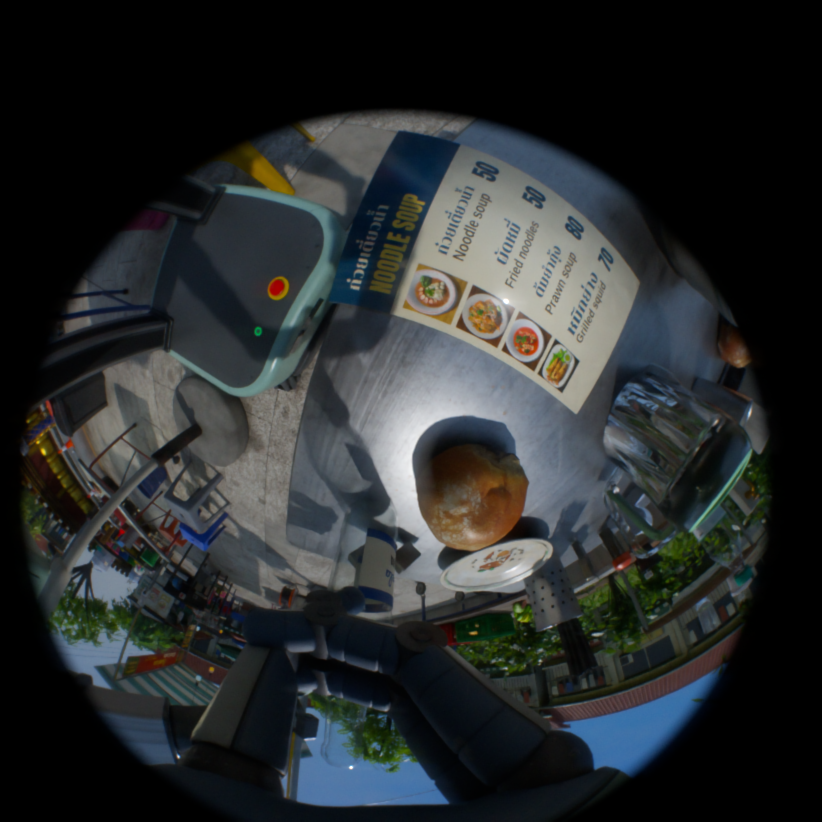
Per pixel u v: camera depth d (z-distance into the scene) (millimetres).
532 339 87
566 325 74
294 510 215
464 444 149
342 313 89
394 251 60
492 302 76
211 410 509
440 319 88
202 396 467
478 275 66
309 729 81
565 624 194
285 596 1878
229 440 603
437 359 108
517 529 225
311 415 136
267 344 280
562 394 108
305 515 220
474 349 101
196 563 1713
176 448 440
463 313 84
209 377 306
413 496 190
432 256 61
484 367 108
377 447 155
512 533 231
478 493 121
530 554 255
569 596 220
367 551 148
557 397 110
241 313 225
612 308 51
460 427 139
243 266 156
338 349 104
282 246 148
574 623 186
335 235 151
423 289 76
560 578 249
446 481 126
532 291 65
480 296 75
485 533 126
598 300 52
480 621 1099
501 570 295
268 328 258
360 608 93
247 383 331
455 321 88
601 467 150
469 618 1122
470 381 115
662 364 56
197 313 193
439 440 148
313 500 201
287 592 1920
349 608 86
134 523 478
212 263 125
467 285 72
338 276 70
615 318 55
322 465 169
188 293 150
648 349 56
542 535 237
